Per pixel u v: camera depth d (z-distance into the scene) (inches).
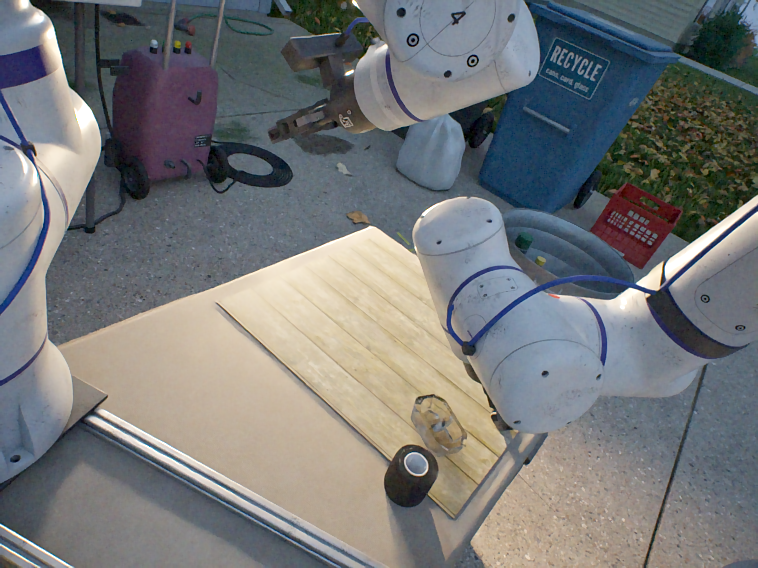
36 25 18.98
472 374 27.25
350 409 28.72
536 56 22.01
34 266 16.80
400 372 32.21
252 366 29.08
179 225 72.98
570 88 99.86
